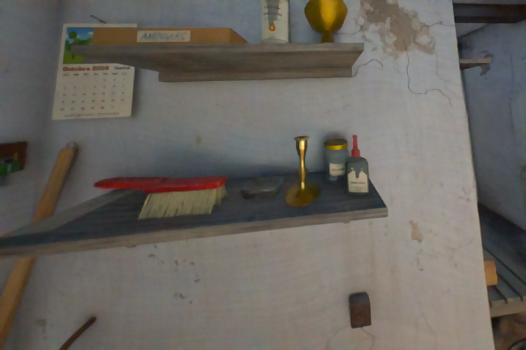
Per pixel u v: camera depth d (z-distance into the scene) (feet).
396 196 1.433
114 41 0.912
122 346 1.163
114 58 0.940
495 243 4.085
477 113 5.621
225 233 0.796
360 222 1.388
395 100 1.527
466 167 1.516
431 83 1.580
